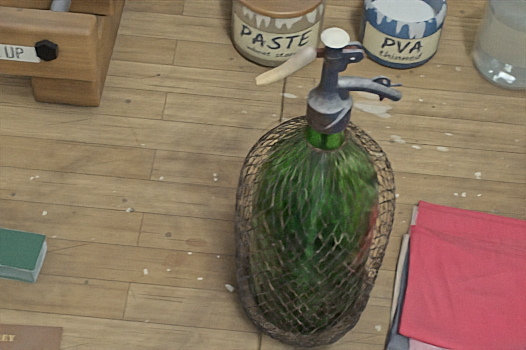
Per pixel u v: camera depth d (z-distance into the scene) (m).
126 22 1.207
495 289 0.977
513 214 1.057
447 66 1.187
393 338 0.936
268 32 1.127
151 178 1.063
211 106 1.130
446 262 0.994
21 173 1.059
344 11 1.237
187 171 1.072
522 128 1.132
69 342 0.940
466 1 1.259
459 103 1.151
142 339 0.945
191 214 1.037
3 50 1.012
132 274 0.989
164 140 1.096
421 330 0.933
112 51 1.169
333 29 0.714
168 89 1.143
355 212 0.792
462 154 1.104
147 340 0.945
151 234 1.019
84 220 1.026
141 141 1.094
